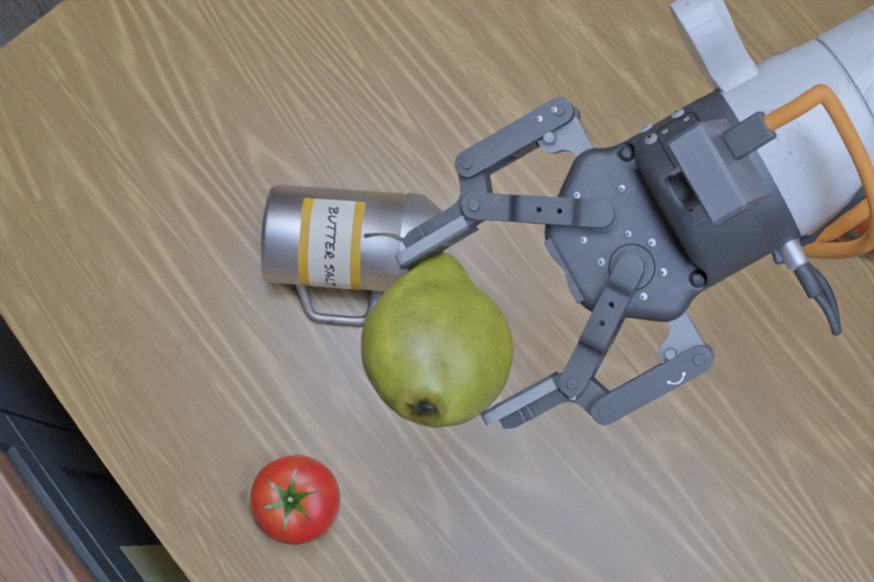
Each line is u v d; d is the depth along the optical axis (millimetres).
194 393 816
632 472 803
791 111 424
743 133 436
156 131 853
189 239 837
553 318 824
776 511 797
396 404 512
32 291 830
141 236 837
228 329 824
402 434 809
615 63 860
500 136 532
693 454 805
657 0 870
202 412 813
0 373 1077
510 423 540
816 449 805
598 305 518
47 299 829
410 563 792
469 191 542
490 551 794
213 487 803
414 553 794
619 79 858
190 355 821
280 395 815
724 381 815
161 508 800
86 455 1175
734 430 808
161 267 833
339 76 859
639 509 798
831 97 418
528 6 869
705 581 788
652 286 518
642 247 518
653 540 794
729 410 811
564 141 532
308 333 823
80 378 818
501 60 861
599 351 521
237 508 800
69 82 861
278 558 794
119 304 828
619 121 851
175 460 807
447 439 808
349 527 797
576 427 809
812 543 792
